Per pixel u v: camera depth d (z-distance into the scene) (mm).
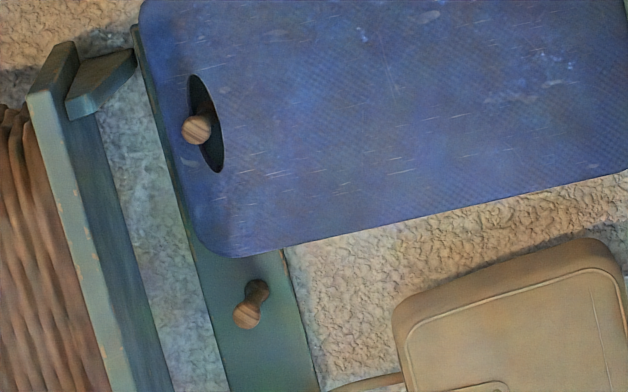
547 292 1462
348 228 1473
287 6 1420
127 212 1542
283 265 1534
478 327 1468
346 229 1473
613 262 1469
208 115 1460
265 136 1451
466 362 1474
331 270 1564
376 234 1558
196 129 1426
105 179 1463
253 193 1466
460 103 1439
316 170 1459
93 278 1299
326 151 1454
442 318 1475
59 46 1467
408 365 1487
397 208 1466
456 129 1445
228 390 1591
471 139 1448
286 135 1451
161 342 1575
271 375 1561
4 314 1320
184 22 1426
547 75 1430
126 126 1521
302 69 1434
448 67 1431
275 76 1437
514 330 1465
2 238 1310
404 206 1466
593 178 1458
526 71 1430
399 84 1436
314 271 1564
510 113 1440
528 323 1463
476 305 1470
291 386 1565
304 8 1420
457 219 1558
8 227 1308
